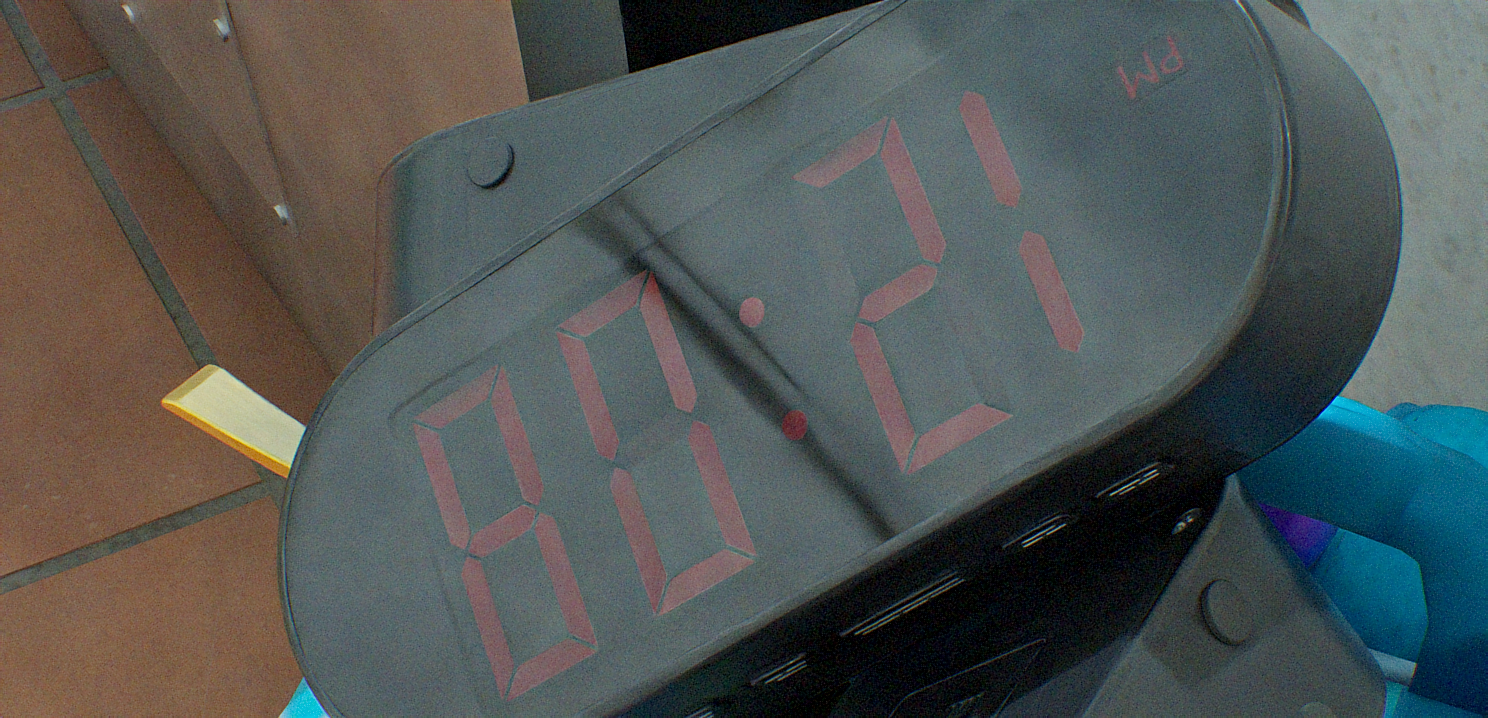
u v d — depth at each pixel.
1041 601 0.360
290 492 0.390
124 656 0.934
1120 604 0.338
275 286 1.053
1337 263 0.329
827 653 0.363
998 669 0.349
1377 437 0.381
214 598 0.953
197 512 0.982
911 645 0.374
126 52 1.101
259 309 1.055
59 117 1.135
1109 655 0.326
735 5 0.848
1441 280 0.627
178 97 1.042
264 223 1.008
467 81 0.671
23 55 1.164
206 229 1.087
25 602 0.951
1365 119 0.342
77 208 1.096
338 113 0.811
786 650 0.356
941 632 0.377
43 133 1.128
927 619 0.365
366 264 0.881
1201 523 0.344
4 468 0.995
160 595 0.954
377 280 0.448
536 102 0.431
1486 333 0.618
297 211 0.940
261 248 1.040
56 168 1.113
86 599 0.952
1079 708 0.319
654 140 0.416
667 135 0.415
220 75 0.936
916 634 0.370
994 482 0.330
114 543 0.971
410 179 0.442
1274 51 0.320
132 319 1.051
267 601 0.952
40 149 1.121
